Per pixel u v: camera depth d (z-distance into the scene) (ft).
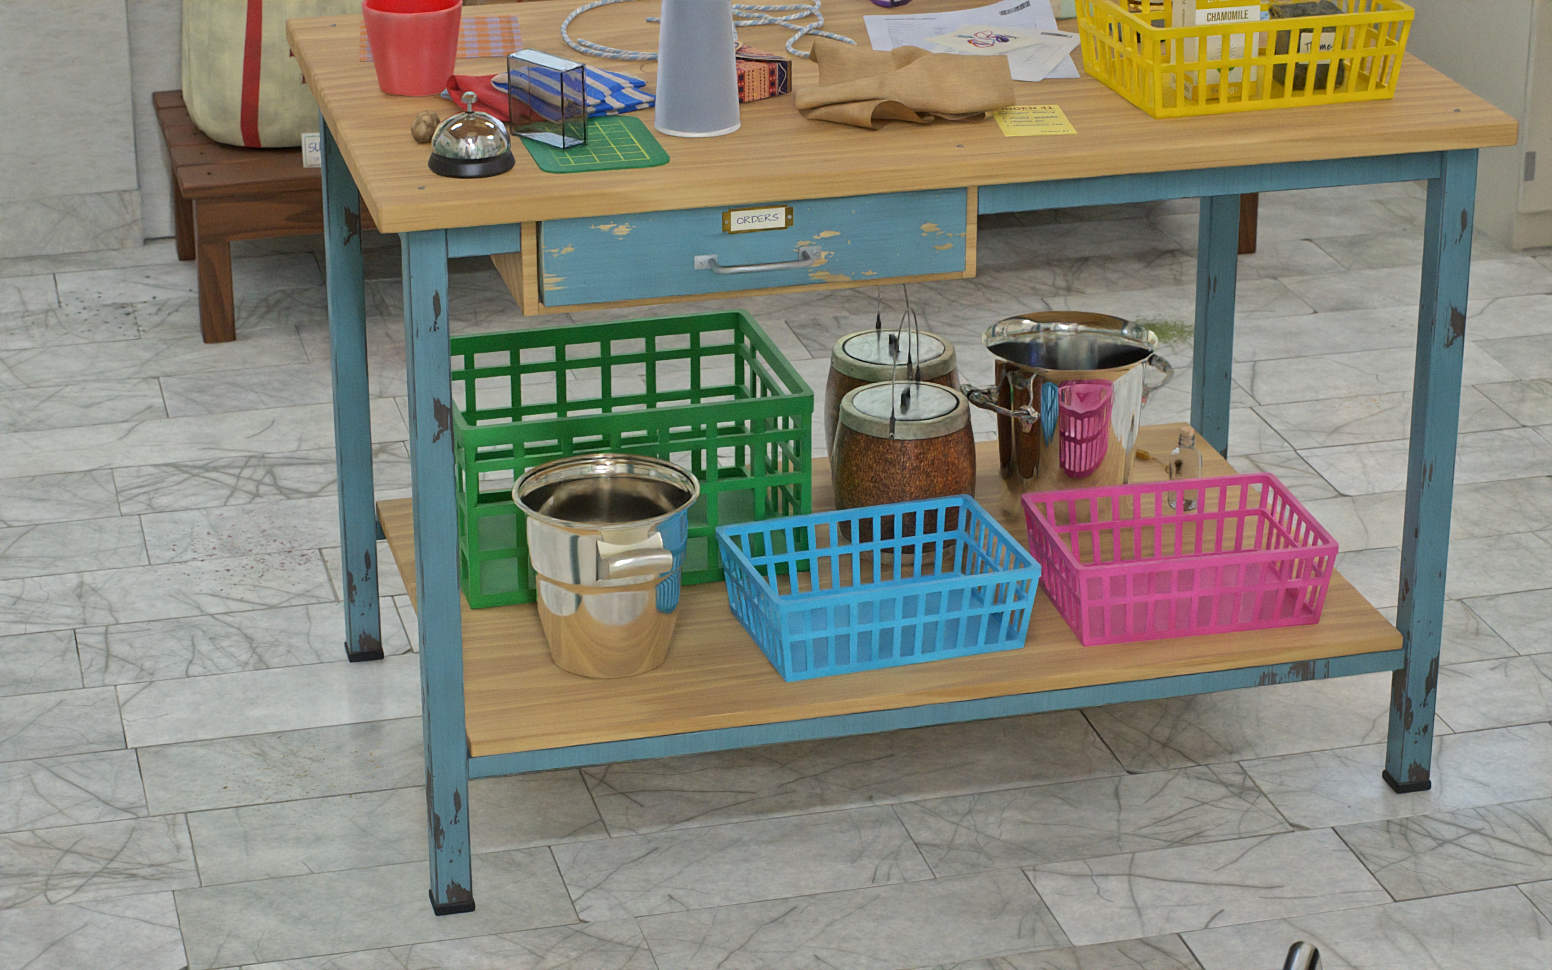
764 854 12.373
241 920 11.920
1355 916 11.944
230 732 13.281
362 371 13.409
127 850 12.390
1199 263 14.268
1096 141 11.502
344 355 13.365
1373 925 11.885
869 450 12.980
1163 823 12.586
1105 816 12.638
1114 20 11.907
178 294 18.058
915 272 11.451
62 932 11.836
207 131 17.486
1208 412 14.430
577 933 11.845
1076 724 13.346
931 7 13.158
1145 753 13.111
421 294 11.089
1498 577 14.639
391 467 15.807
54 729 13.298
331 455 15.945
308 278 18.291
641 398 13.699
